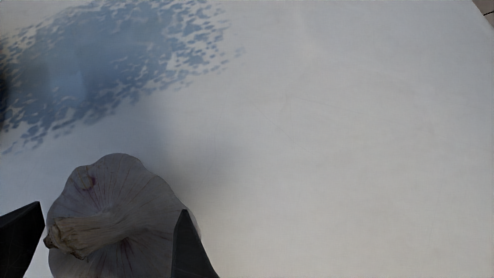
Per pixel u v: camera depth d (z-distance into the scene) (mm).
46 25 204
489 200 162
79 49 196
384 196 165
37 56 197
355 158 171
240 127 178
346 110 180
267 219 163
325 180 168
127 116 182
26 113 184
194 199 167
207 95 185
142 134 178
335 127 177
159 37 197
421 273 152
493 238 156
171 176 171
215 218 163
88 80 189
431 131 175
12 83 190
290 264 156
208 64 191
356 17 200
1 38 203
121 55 194
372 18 199
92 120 182
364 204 164
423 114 178
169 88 187
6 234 104
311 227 161
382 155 172
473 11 201
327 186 167
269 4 204
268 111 181
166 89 186
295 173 170
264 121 179
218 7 204
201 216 164
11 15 208
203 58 192
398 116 178
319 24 198
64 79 190
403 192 165
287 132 177
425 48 192
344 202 164
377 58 190
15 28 205
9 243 105
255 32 197
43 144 178
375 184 167
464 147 172
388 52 191
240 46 194
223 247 159
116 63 192
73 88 188
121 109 183
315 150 173
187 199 167
